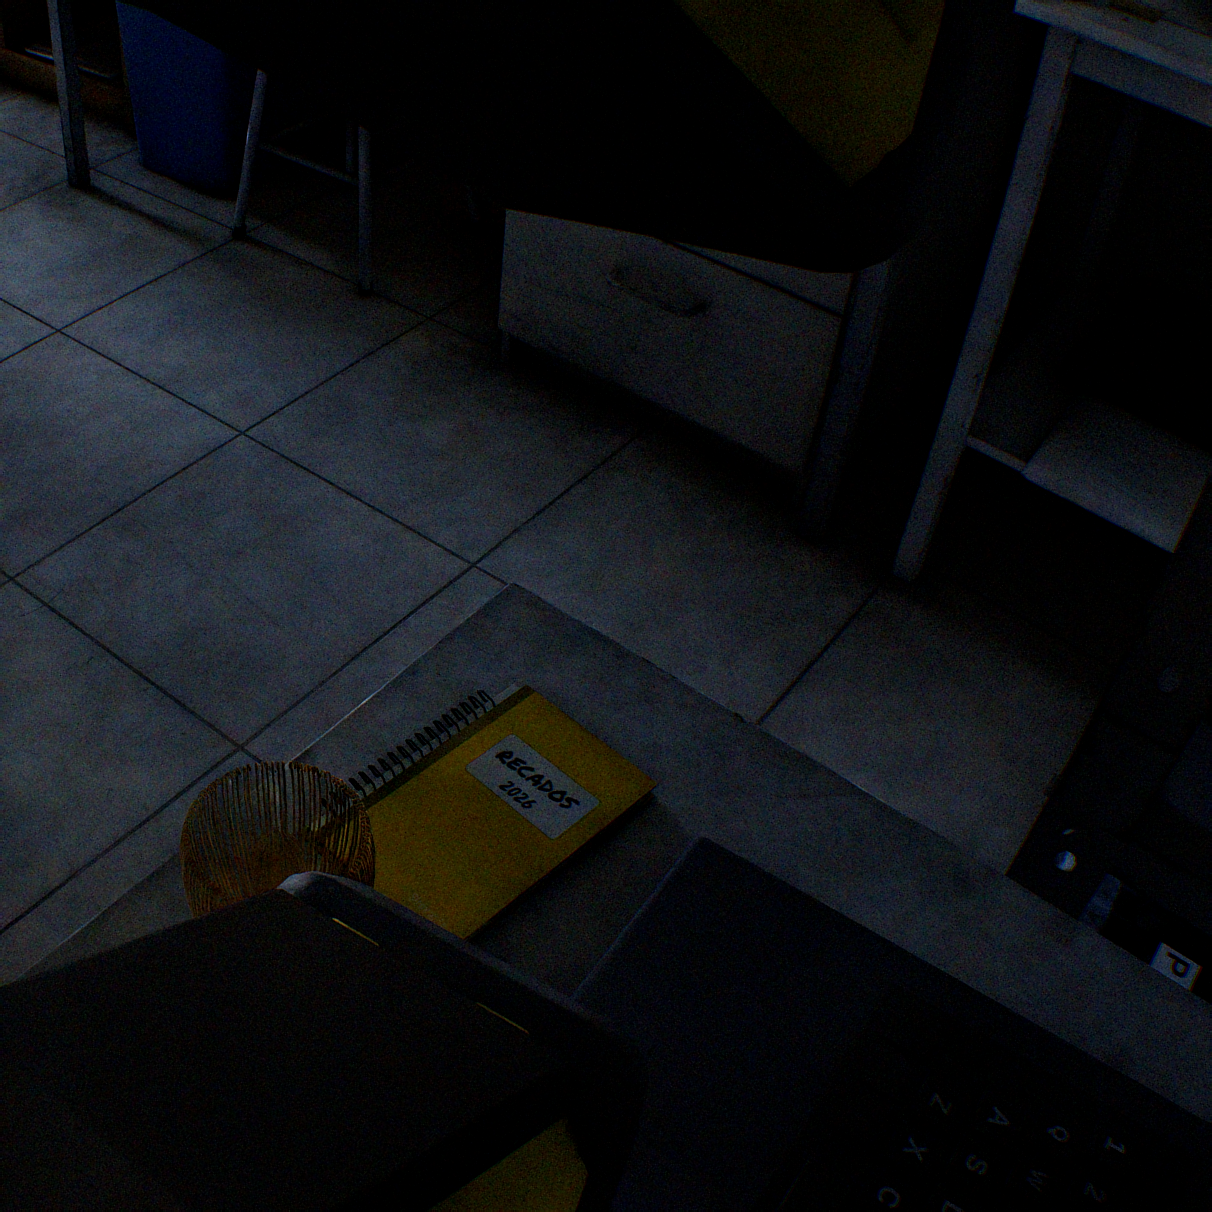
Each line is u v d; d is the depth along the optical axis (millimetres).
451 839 497
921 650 1596
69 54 2320
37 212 2437
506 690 550
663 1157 396
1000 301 1389
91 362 2081
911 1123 397
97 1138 50
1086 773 467
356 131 2392
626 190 53
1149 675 428
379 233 2332
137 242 2340
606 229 1756
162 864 504
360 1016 61
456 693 558
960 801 1432
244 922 67
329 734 545
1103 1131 385
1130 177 1702
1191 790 477
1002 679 1556
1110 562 1694
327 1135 53
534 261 1874
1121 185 1656
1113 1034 429
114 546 1779
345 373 2035
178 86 2347
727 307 1684
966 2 1412
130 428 1957
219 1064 56
